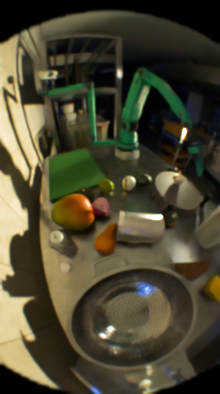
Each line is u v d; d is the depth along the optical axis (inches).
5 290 5.36
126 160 27.57
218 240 13.53
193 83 40.12
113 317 8.04
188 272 10.92
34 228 18.38
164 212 15.82
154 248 14.03
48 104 19.74
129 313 8.27
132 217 12.77
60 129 63.57
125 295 9.77
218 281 8.08
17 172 15.92
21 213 15.04
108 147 32.66
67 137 49.15
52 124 25.02
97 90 21.43
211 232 14.70
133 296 9.64
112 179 22.72
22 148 18.66
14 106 12.06
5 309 3.70
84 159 26.93
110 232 13.70
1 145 10.38
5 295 4.93
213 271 10.42
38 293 10.41
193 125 11.84
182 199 16.99
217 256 11.79
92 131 24.71
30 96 20.38
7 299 4.83
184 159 93.22
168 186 18.91
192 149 13.29
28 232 15.60
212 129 145.55
